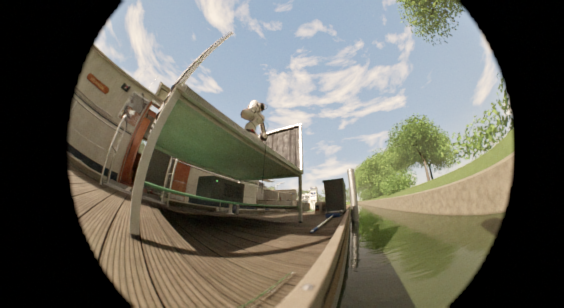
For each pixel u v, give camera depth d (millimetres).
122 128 1077
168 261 166
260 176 2017
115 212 180
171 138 866
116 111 898
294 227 1155
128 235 136
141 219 327
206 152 1147
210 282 165
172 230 417
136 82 1231
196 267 208
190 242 370
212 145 998
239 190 1276
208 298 106
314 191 5313
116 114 907
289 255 439
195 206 1476
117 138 965
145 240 189
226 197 1099
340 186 2349
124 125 1121
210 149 1077
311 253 456
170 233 369
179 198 2135
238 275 237
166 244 254
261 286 201
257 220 1546
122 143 1080
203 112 581
